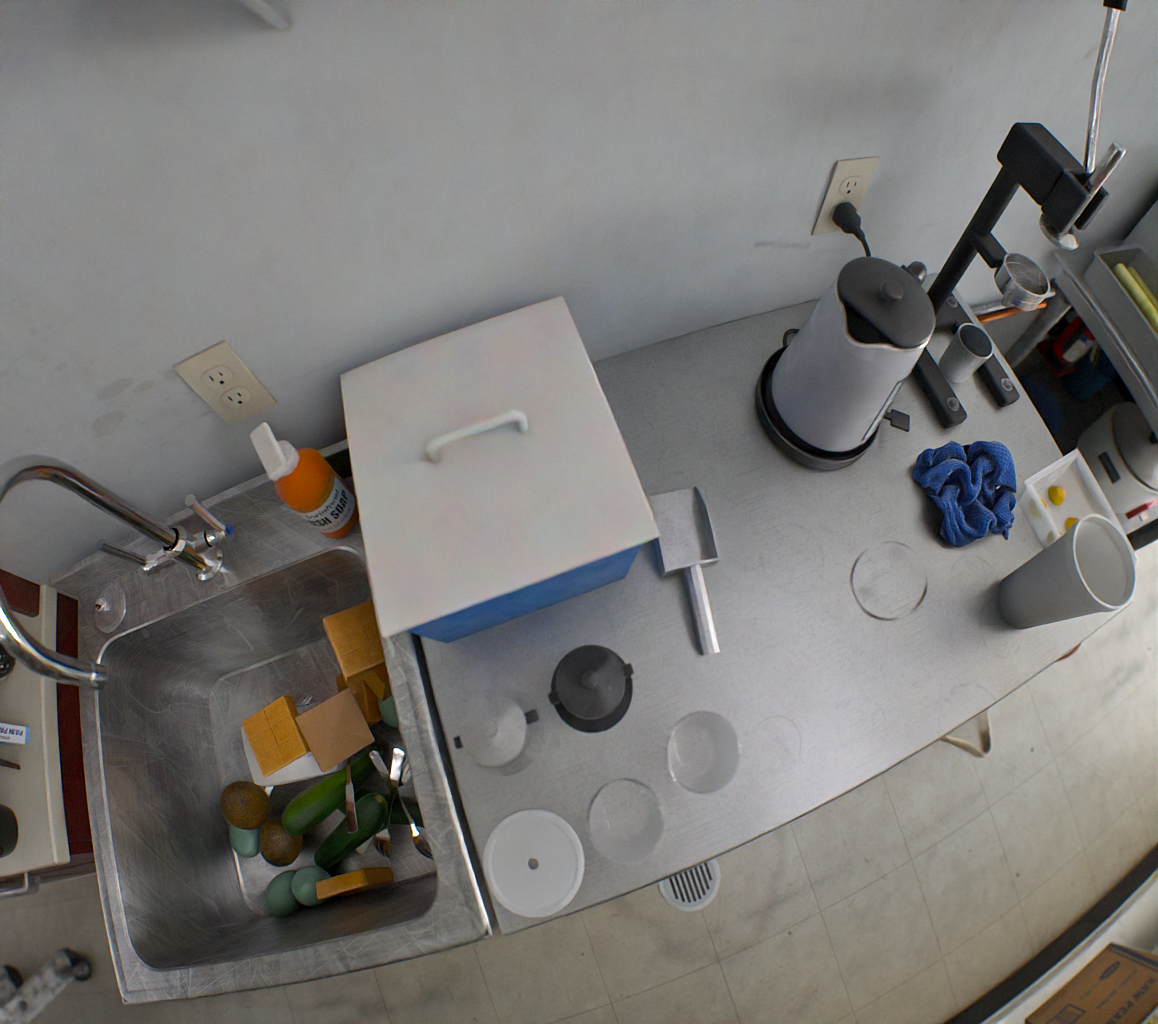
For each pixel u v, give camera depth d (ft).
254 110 1.043
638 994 3.938
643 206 1.782
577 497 1.639
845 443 2.092
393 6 0.967
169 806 2.195
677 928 4.119
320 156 1.228
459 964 4.056
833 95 1.526
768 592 2.081
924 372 2.326
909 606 2.036
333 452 2.095
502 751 1.713
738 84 1.427
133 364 1.490
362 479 1.687
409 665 1.998
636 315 2.302
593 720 1.939
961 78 1.519
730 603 2.073
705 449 2.294
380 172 1.344
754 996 3.877
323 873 2.379
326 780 2.374
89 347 1.347
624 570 1.991
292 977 1.609
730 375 2.417
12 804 1.789
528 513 1.627
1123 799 4.113
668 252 2.023
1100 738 4.354
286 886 2.329
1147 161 2.110
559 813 1.844
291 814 2.177
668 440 2.313
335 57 1.020
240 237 1.322
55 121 0.801
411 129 1.267
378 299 1.742
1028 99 1.639
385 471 1.693
